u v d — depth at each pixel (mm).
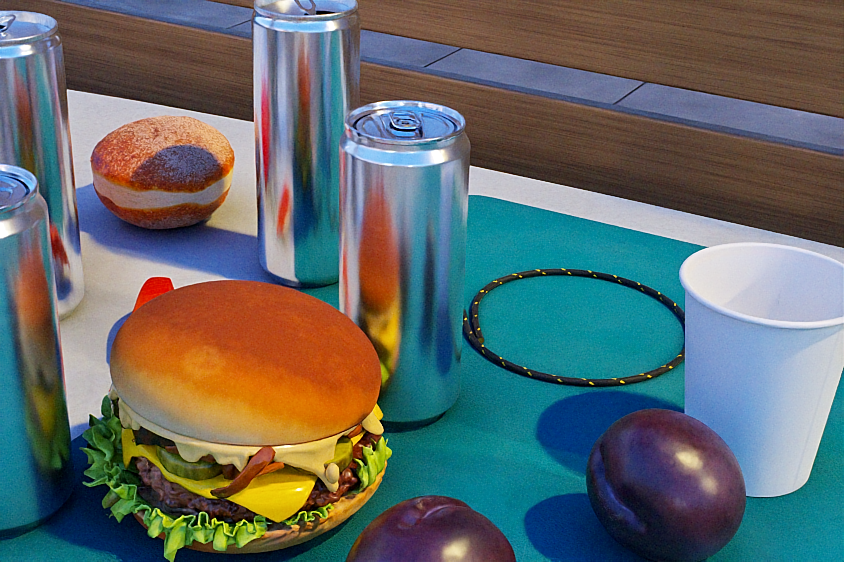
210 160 816
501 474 605
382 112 612
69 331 716
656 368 695
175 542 525
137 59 1199
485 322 735
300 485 527
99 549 549
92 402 653
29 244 508
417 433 634
